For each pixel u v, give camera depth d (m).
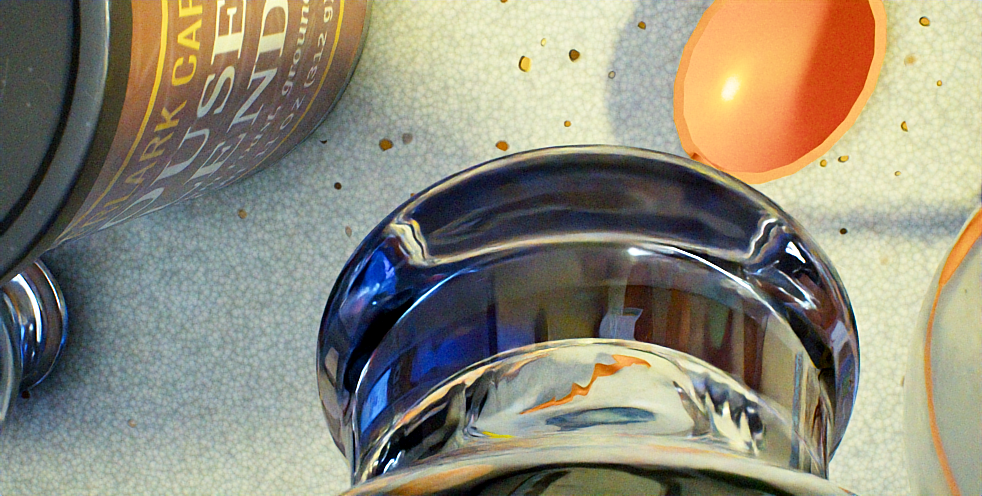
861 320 0.449
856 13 0.429
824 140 0.432
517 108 0.461
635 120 0.455
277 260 0.481
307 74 0.436
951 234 0.441
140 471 0.499
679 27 0.449
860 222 0.446
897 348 0.448
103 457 0.501
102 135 0.337
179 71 0.369
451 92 0.464
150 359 0.493
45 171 0.337
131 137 0.361
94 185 0.359
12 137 0.339
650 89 0.453
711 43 0.437
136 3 0.348
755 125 0.442
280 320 0.483
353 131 0.471
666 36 0.450
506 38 0.459
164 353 0.492
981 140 0.436
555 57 0.457
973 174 0.438
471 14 0.460
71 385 0.500
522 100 0.460
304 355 0.483
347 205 0.475
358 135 0.471
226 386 0.490
